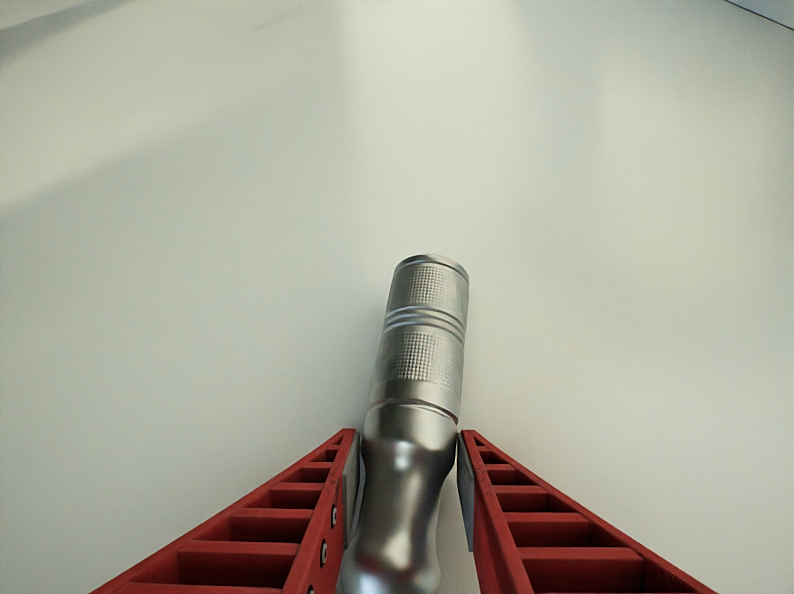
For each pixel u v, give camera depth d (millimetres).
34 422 148
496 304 176
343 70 263
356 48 277
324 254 188
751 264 189
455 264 155
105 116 237
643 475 141
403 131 233
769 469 143
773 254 192
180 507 135
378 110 243
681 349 166
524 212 203
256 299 176
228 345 165
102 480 138
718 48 285
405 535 110
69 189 207
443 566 127
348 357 163
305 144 226
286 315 172
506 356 164
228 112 240
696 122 242
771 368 162
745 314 175
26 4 307
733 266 188
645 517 135
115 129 232
